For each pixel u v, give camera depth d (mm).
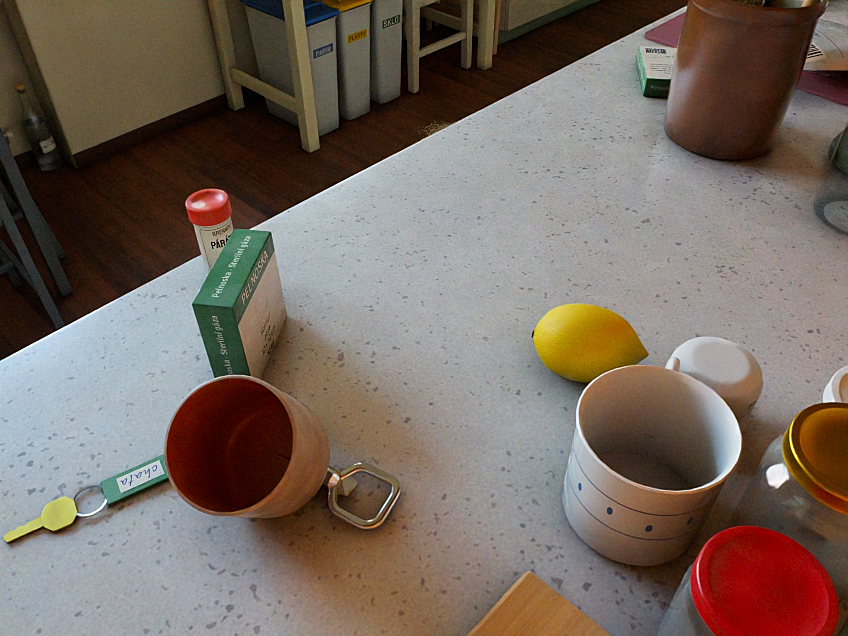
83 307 1906
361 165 2404
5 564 444
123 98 2408
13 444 512
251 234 543
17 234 1536
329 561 445
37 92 2307
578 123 843
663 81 876
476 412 530
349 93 2554
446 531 460
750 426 518
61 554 449
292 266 655
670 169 769
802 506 469
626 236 684
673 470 487
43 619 418
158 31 2381
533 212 713
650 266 651
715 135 762
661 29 1038
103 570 441
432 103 2721
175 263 2036
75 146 2369
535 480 487
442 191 741
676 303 614
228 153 2471
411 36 2626
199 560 446
